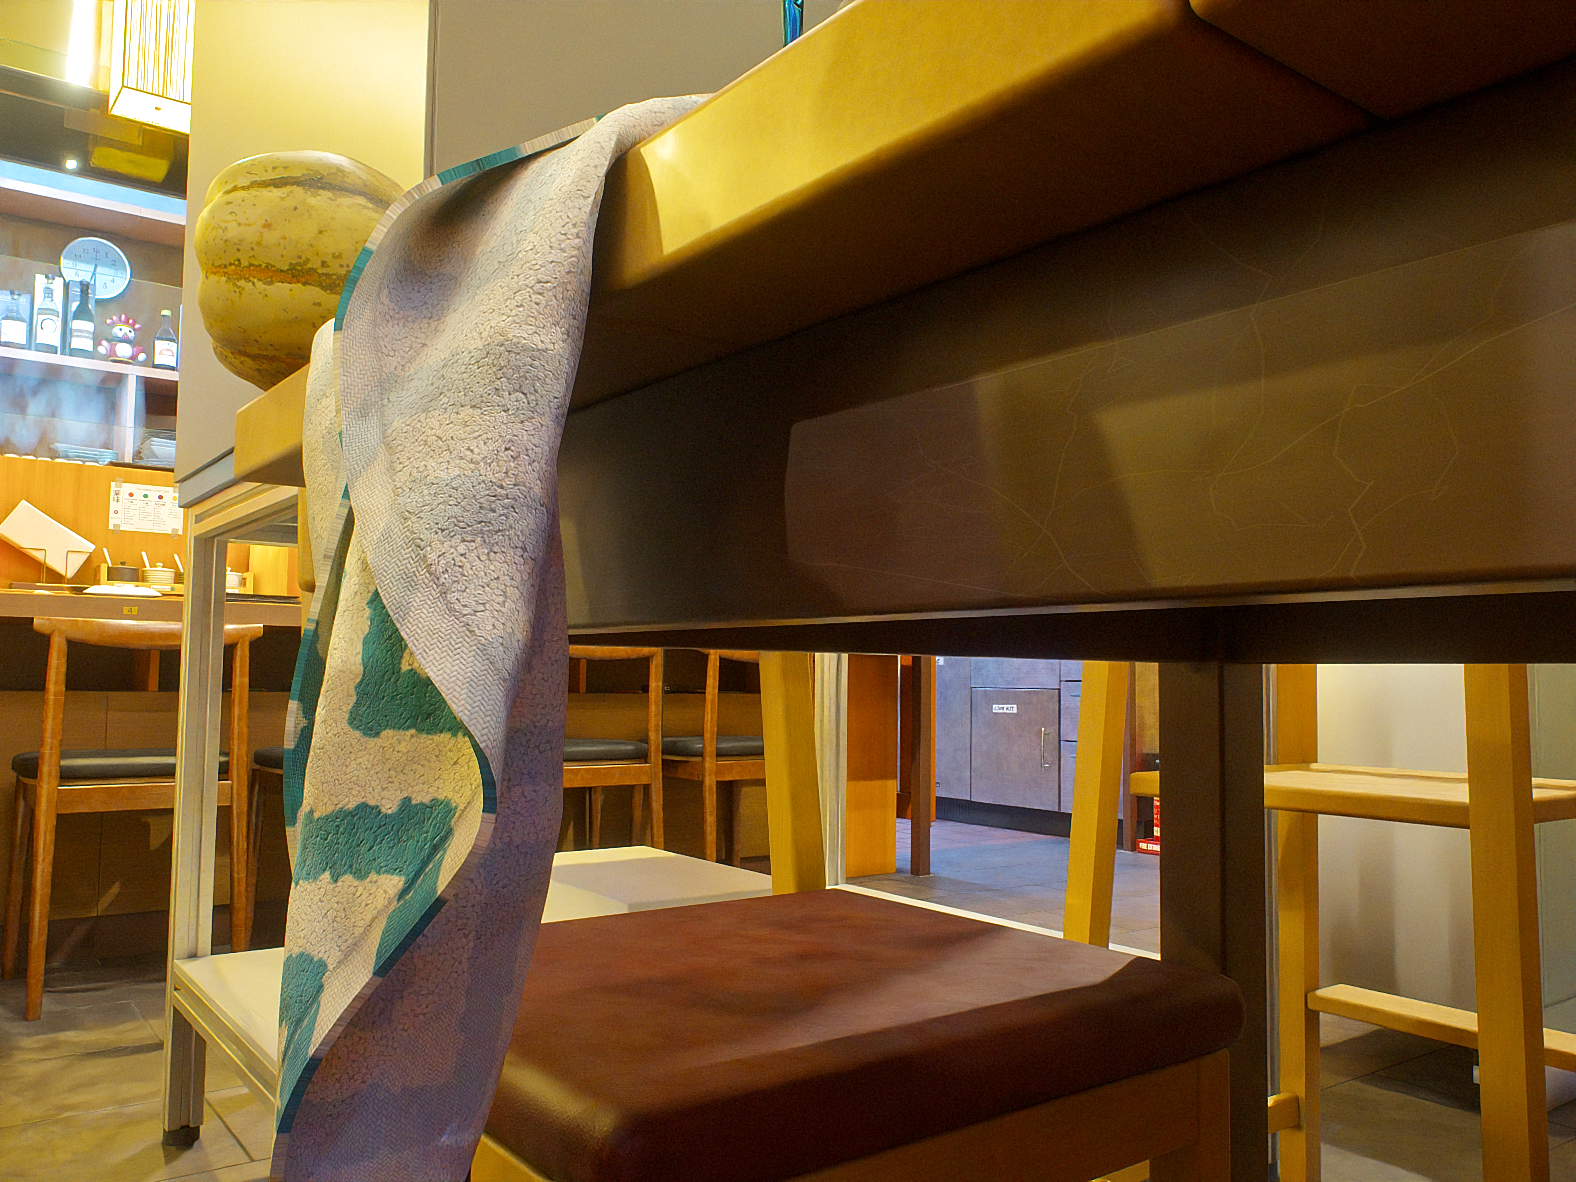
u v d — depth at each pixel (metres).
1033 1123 0.569
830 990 0.614
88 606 2.338
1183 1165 0.648
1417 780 1.033
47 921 2.133
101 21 3.035
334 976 0.215
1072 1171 0.583
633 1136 0.433
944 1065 0.522
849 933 0.752
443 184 0.244
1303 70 0.145
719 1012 0.571
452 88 0.917
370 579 0.250
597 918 0.789
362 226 0.415
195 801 1.595
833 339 0.243
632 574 0.302
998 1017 0.569
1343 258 0.160
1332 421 0.160
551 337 0.222
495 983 0.273
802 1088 0.479
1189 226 0.179
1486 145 0.146
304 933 0.227
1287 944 1.267
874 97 0.175
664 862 1.541
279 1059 0.222
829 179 0.183
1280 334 0.166
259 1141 1.576
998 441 0.207
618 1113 0.442
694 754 3.069
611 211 0.236
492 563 0.211
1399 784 0.988
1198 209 0.178
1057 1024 0.571
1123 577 0.185
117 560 2.826
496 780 0.203
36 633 2.722
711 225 0.207
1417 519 0.150
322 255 0.410
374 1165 0.252
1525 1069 0.777
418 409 0.233
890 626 0.582
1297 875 1.256
